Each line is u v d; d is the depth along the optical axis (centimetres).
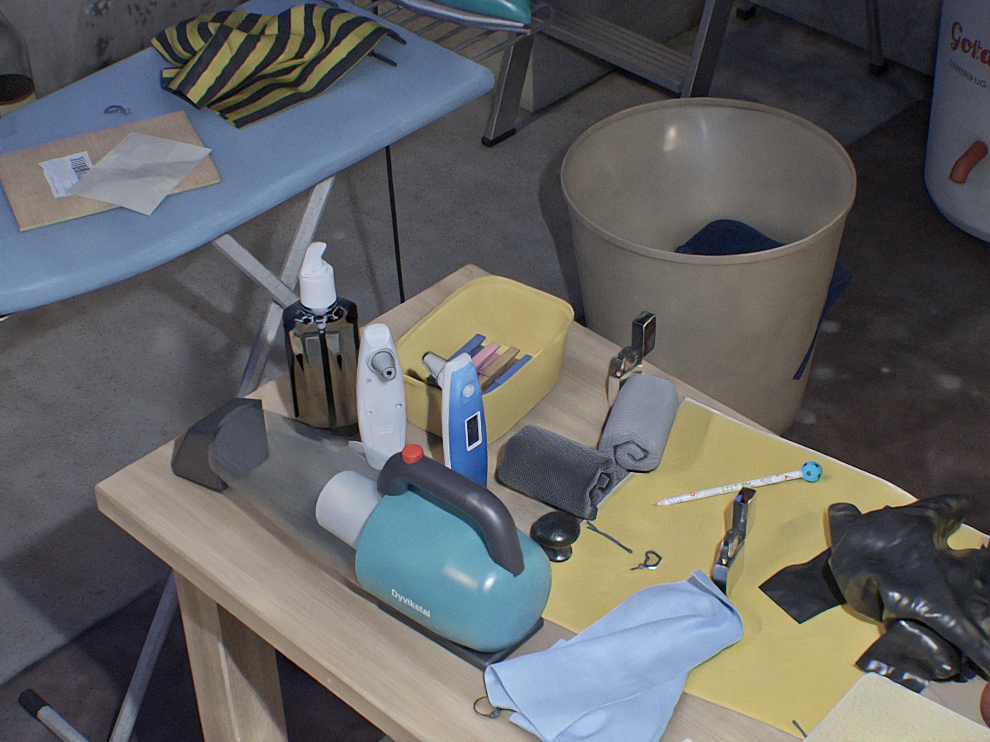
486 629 152.4
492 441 178.1
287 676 269.6
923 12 380.4
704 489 172.5
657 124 305.5
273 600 164.0
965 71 322.0
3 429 312.5
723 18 336.0
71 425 312.7
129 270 197.3
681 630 157.5
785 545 166.8
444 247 346.8
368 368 168.8
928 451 300.7
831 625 159.4
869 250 341.7
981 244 342.0
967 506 162.1
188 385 319.4
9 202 204.2
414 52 225.7
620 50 347.3
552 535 163.8
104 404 316.4
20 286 193.5
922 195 354.3
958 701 152.7
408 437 179.5
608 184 305.6
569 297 334.2
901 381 313.9
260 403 171.4
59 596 283.0
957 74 324.3
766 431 178.3
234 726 189.2
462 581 152.0
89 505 297.9
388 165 265.1
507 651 157.2
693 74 337.4
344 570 166.4
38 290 193.8
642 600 161.2
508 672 154.1
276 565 167.2
